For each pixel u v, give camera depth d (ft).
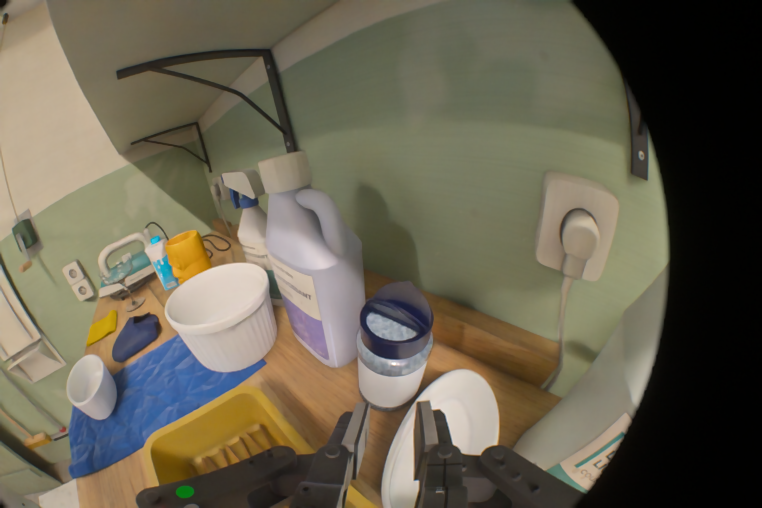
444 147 0.661
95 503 0.323
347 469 0.178
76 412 0.783
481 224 0.662
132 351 1.237
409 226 0.954
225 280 1.368
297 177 0.747
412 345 0.511
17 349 1.563
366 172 1.013
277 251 0.854
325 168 1.218
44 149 1.600
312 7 0.610
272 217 0.833
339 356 0.895
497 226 0.607
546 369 0.423
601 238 0.201
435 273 0.931
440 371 0.757
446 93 0.541
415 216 0.905
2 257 1.447
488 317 0.717
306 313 0.867
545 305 0.493
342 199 1.227
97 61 0.479
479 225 0.671
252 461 0.191
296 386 0.907
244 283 1.356
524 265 0.550
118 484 0.460
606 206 0.166
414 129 0.719
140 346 1.278
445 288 0.912
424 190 0.815
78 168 2.014
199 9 0.470
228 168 2.305
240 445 0.677
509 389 0.529
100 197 2.311
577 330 0.357
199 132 2.502
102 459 0.548
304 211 0.757
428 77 0.555
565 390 0.380
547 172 0.356
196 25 0.573
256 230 1.231
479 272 0.736
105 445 0.630
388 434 0.609
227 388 0.953
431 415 0.232
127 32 0.418
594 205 0.204
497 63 0.332
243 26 0.692
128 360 1.212
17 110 1.077
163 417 0.817
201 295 1.320
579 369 0.326
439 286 0.937
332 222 0.681
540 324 0.522
